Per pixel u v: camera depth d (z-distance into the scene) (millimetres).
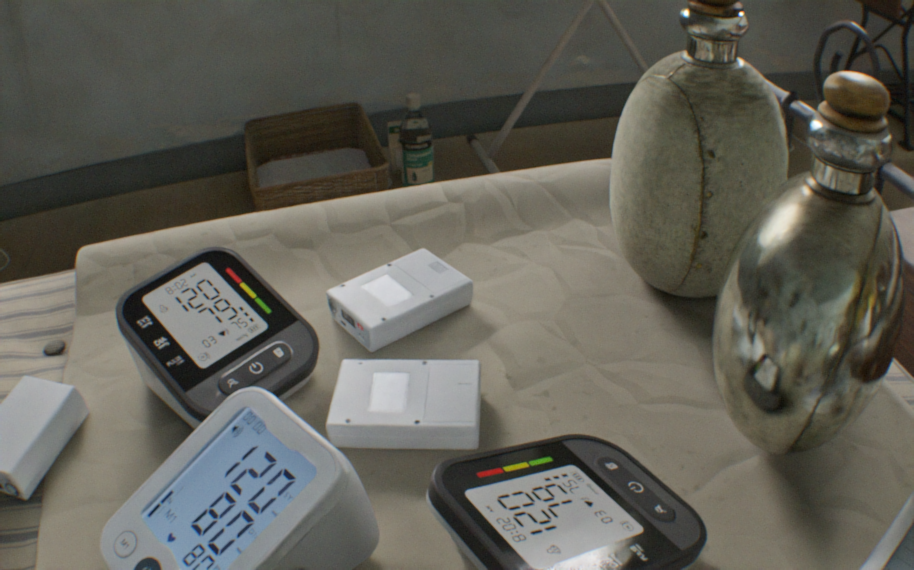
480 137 2303
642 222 570
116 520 405
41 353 600
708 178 526
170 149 2079
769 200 427
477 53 2192
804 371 375
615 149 587
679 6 2268
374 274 615
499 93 2280
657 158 540
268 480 404
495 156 2191
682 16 523
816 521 424
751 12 2340
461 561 419
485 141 2278
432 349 575
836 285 367
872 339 374
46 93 1878
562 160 2161
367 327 561
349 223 696
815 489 445
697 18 510
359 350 576
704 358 556
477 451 490
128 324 508
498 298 626
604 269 657
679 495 451
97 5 1798
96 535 427
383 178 1791
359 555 412
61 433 487
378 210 708
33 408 488
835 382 376
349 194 1785
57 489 457
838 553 402
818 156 387
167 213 1993
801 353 374
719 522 431
